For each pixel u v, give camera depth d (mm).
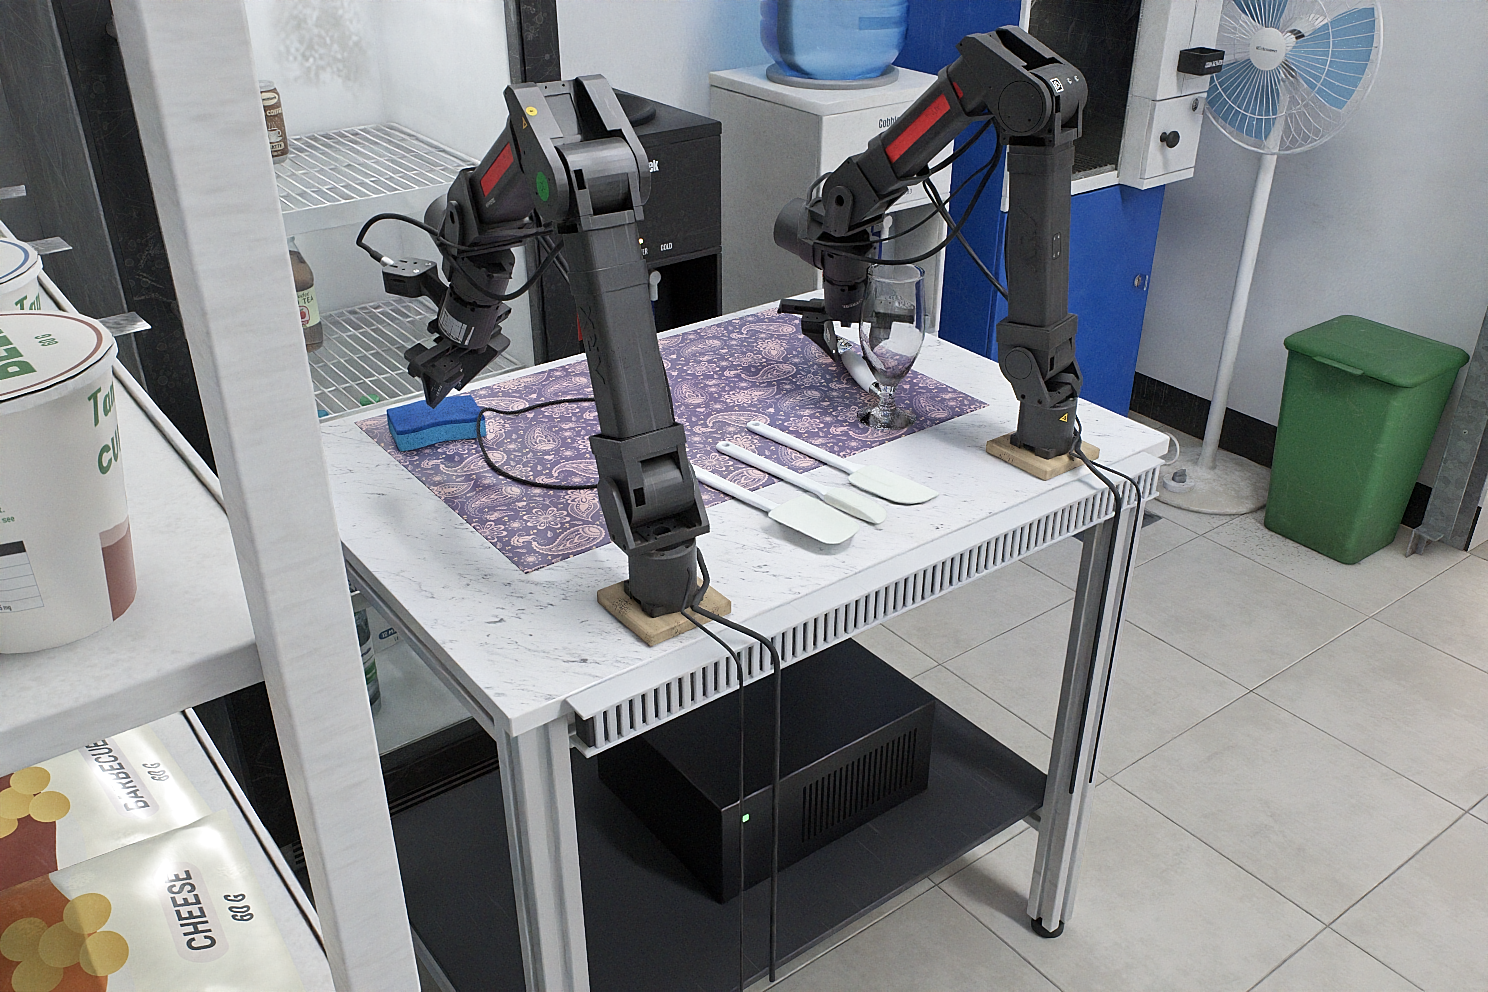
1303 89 2779
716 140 2057
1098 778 2160
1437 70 2549
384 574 1225
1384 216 2720
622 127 1065
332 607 466
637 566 1126
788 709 1696
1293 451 2748
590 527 1299
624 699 1065
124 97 1351
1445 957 1833
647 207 2029
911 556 1260
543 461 1424
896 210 2359
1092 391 2892
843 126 2204
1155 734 2260
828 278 1516
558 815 1133
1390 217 2711
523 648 1121
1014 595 2644
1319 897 1930
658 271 2252
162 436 638
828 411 1537
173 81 366
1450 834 2046
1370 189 2727
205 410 435
